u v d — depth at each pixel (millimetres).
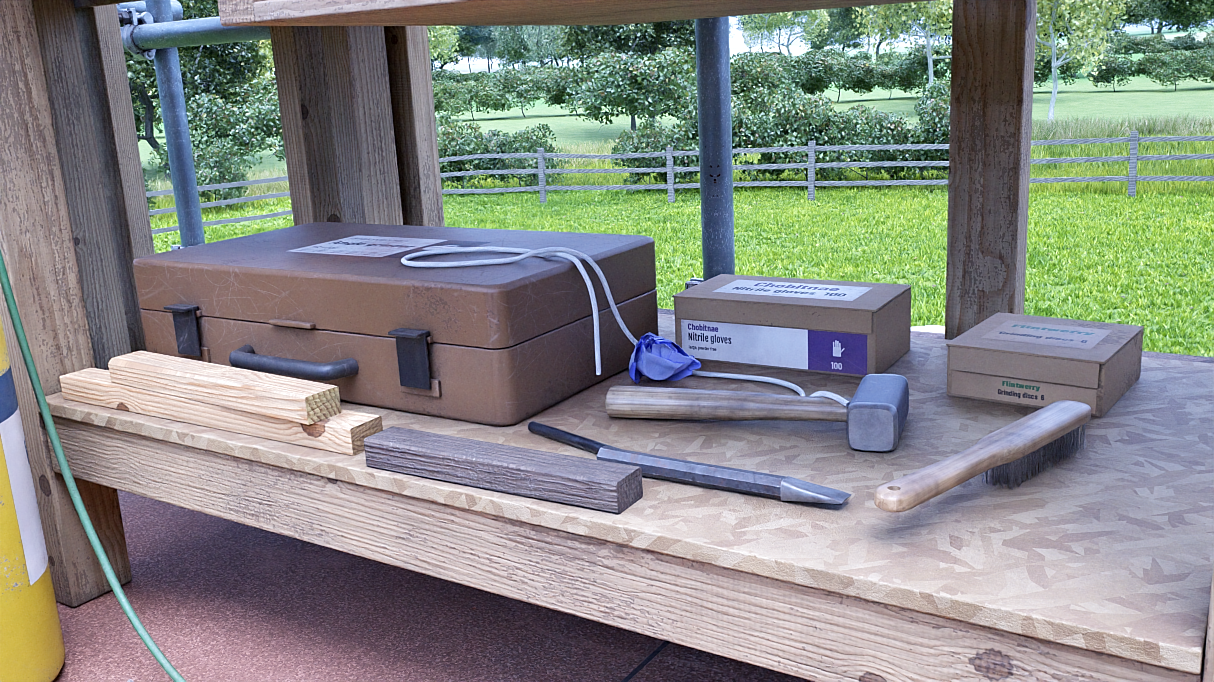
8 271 1121
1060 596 629
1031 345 966
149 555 1343
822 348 1083
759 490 789
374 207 1544
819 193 24289
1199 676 575
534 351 993
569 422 983
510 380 968
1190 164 24189
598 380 1093
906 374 1072
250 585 1250
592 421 982
